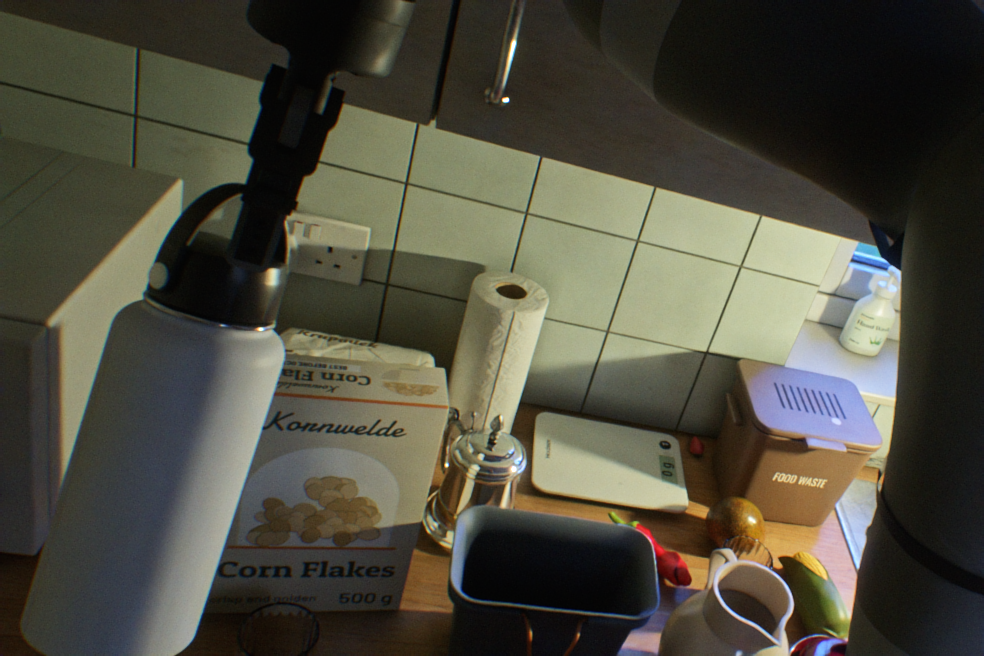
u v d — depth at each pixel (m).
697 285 1.302
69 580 0.502
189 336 0.497
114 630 0.511
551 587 1.015
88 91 1.044
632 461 1.308
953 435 0.337
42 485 0.855
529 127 0.827
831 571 1.282
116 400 0.494
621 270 1.270
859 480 1.490
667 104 0.419
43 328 0.784
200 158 1.103
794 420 1.247
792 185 0.897
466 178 1.167
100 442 0.497
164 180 1.041
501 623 0.901
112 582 0.505
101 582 0.503
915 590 0.393
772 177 0.890
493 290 1.171
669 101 0.414
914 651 0.403
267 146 0.451
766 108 0.393
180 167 1.105
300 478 0.849
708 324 1.339
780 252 1.293
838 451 1.230
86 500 0.499
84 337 0.871
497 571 0.988
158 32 0.740
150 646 0.526
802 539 1.320
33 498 0.844
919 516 0.372
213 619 0.903
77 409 0.895
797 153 0.421
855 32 0.378
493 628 0.904
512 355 1.183
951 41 0.404
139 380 0.491
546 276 1.257
